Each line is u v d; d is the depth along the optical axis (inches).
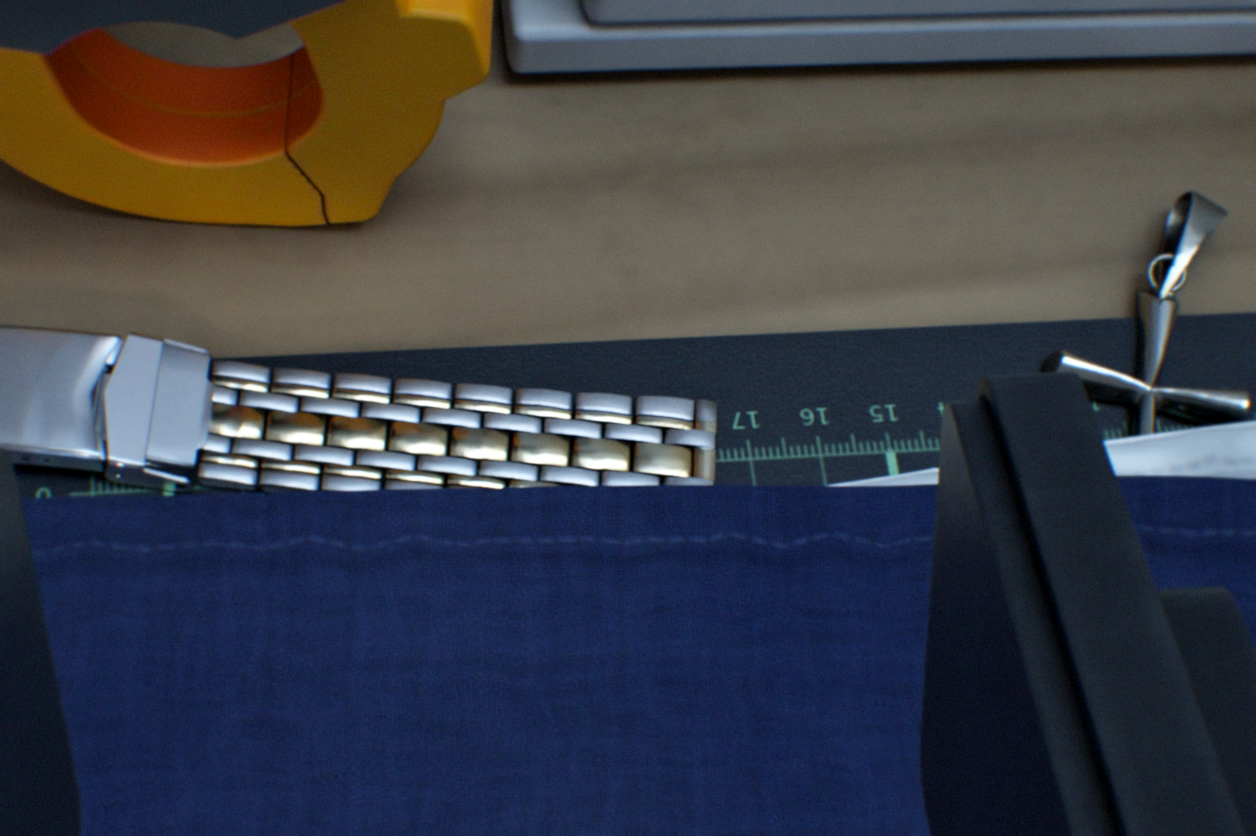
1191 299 14.84
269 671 12.87
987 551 5.03
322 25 12.65
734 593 13.33
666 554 13.35
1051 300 14.72
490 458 13.57
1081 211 15.04
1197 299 14.84
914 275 14.69
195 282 14.13
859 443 14.03
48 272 14.05
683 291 14.46
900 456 14.02
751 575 13.38
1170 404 14.23
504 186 14.66
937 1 14.67
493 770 12.76
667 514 13.43
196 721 12.70
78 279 14.05
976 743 5.27
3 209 14.21
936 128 15.20
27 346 13.40
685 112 15.05
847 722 13.10
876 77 15.33
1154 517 13.57
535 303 14.32
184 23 12.19
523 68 14.79
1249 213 15.17
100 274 14.08
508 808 12.67
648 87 15.10
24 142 13.58
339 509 13.31
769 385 14.13
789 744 13.00
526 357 14.04
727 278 14.54
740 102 15.13
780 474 13.88
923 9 14.72
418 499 13.37
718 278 14.53
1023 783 4.76
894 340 14.37
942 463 5.54
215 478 13.34
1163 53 15.41
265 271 14.21
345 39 12.75
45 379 13.32
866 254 14.72
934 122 15.22
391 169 13.79
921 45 15.05
